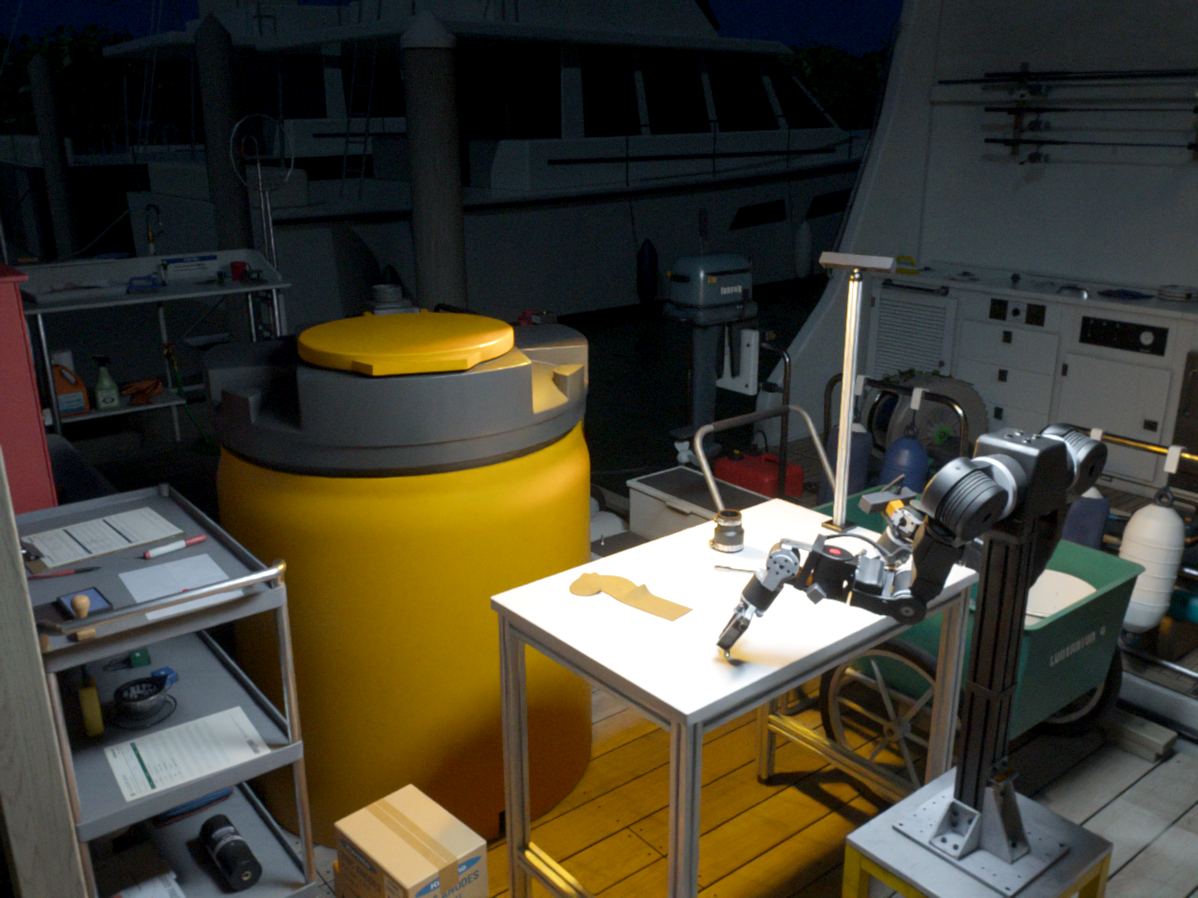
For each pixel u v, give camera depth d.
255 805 2.518
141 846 2.281
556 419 2.472
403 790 2.109
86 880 1.922
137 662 2.462
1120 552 3.219
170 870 2.208
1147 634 3.641
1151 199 5.120
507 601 2.094
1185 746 3.268
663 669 1.833
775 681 1.835
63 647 1.794
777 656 1.875
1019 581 1.727
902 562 2.068
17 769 1.504
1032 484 1.625
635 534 4.005
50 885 1.575
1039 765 2.915
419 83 5.754
